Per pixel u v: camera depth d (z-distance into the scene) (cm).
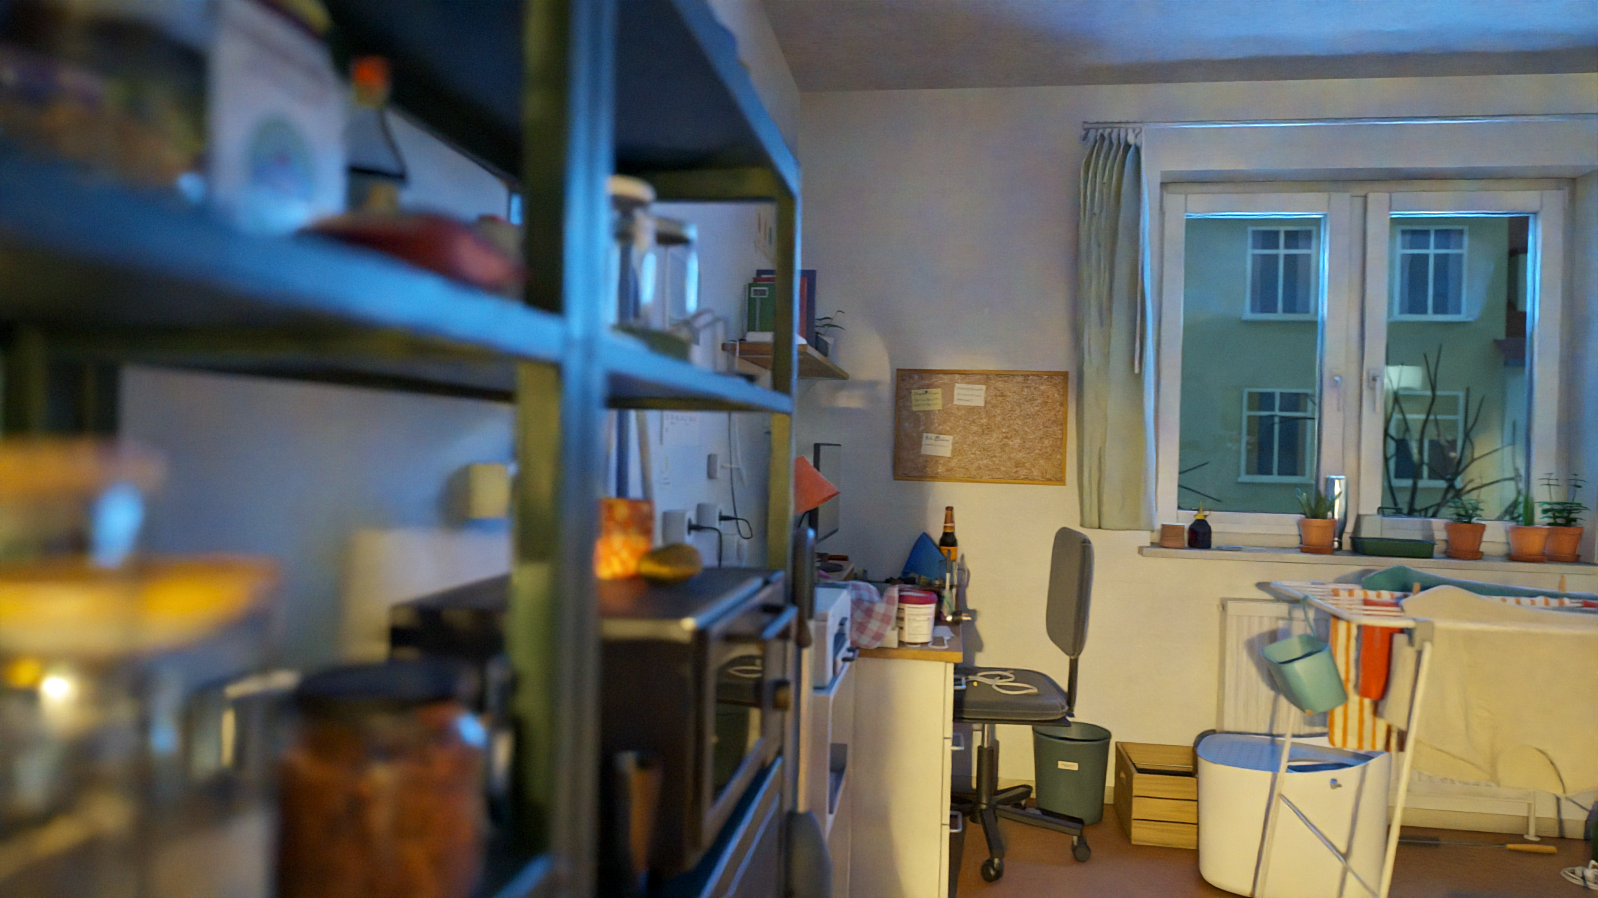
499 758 68.8
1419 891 287.6
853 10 299.2
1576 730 192.6
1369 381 354.2
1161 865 301.1
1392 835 186.6
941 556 333.6
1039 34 312.9
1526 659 194.4
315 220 45.4
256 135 50.0
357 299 36.5
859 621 243.7
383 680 49.5
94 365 64.8
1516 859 312.8
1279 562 345.7
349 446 99.3
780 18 306.1
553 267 56.2
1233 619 335.6
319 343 58.2
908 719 241.4
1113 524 333.4
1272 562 346.0
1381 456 354.2
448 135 112.4
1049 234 356.8
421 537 113.3
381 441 104.8
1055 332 356.5
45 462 25.0
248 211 49.5
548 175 56.2
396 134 106.1
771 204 319.4
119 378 66.7
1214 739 308.3
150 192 27.0
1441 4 285.2
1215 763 282.2
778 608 118.8
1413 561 330.3
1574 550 332.1
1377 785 265.6
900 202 364.4
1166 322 364.6
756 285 279.9
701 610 100.1
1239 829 278.4
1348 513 357.5
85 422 64.4
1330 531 338.4
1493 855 315.5
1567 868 303.0
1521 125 334.9
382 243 44.7
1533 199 347.2
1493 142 336.1
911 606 247.0
